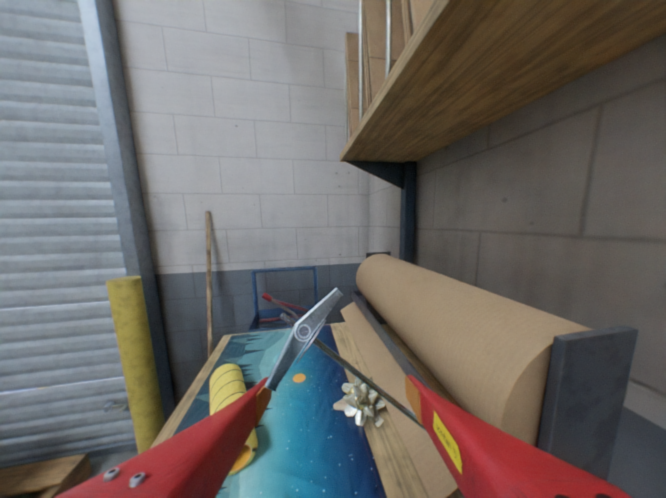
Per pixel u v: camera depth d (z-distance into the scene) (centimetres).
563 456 23.4
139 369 95.6
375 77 48.4
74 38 97.7
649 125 28.4
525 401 23.5
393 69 34.3
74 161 103.4
